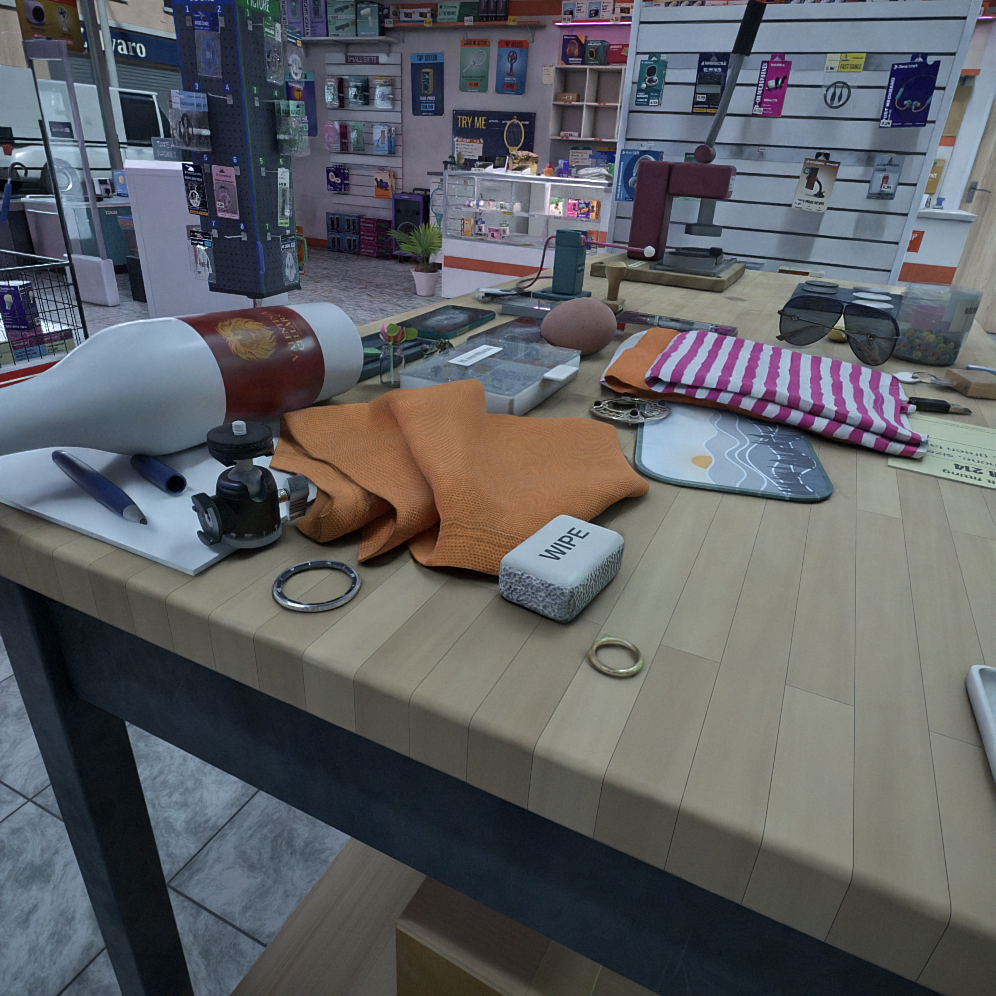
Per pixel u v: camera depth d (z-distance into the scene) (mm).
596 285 1137
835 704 270
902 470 490
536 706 260
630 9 5454
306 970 781
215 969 976
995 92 4857
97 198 5361
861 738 254
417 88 6589
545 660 284
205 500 325
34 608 438
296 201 7671
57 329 1906
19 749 1300
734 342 670
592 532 334
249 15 2353
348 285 5761
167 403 391
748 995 300
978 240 5240
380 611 307
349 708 280
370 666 275
